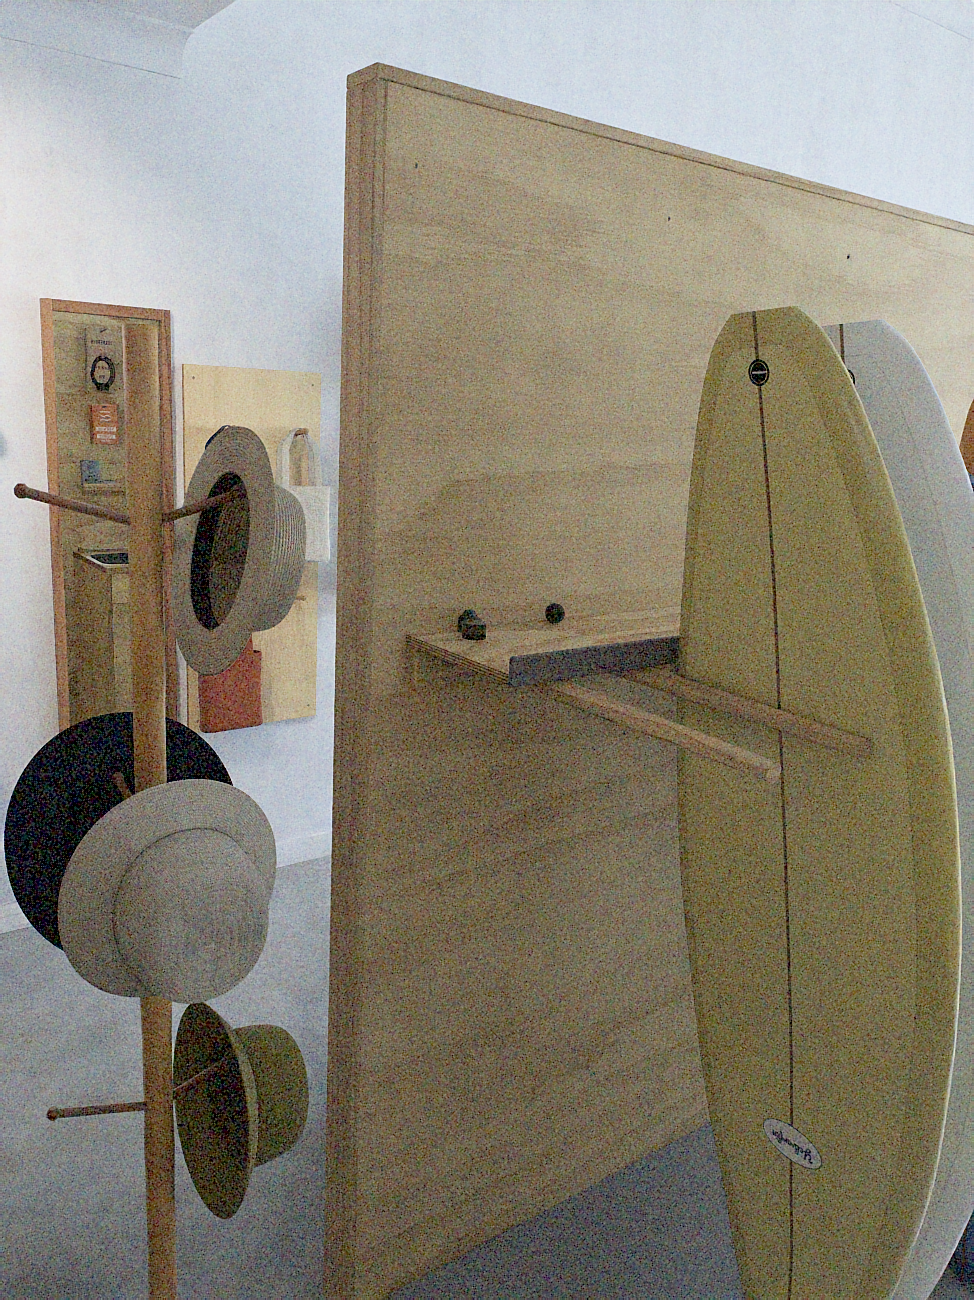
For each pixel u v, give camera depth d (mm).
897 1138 1449
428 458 1599
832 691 1354
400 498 1585
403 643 1647
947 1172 1608
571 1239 2089
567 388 1732
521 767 1857
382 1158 1863
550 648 1597
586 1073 2156
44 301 2840
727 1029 1686
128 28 2795
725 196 1850
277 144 3151
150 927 1122
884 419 1383
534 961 1988
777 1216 1672
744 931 1600
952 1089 1570
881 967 1401
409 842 1742
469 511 1667
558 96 3711
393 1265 1940
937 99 4988
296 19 3104
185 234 3048
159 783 1273
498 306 1615
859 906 1406
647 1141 2339
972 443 1863
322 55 3174
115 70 2844
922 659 1260
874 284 2155
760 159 4374
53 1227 2076
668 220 1782
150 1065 1357
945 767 1279
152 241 2998
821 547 1310
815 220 2005
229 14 2988
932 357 2335
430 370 1567
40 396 2910
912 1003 1377
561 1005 2063
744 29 4163
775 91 4340
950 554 1370
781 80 4346
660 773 2088
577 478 1788
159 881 1136
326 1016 2829
